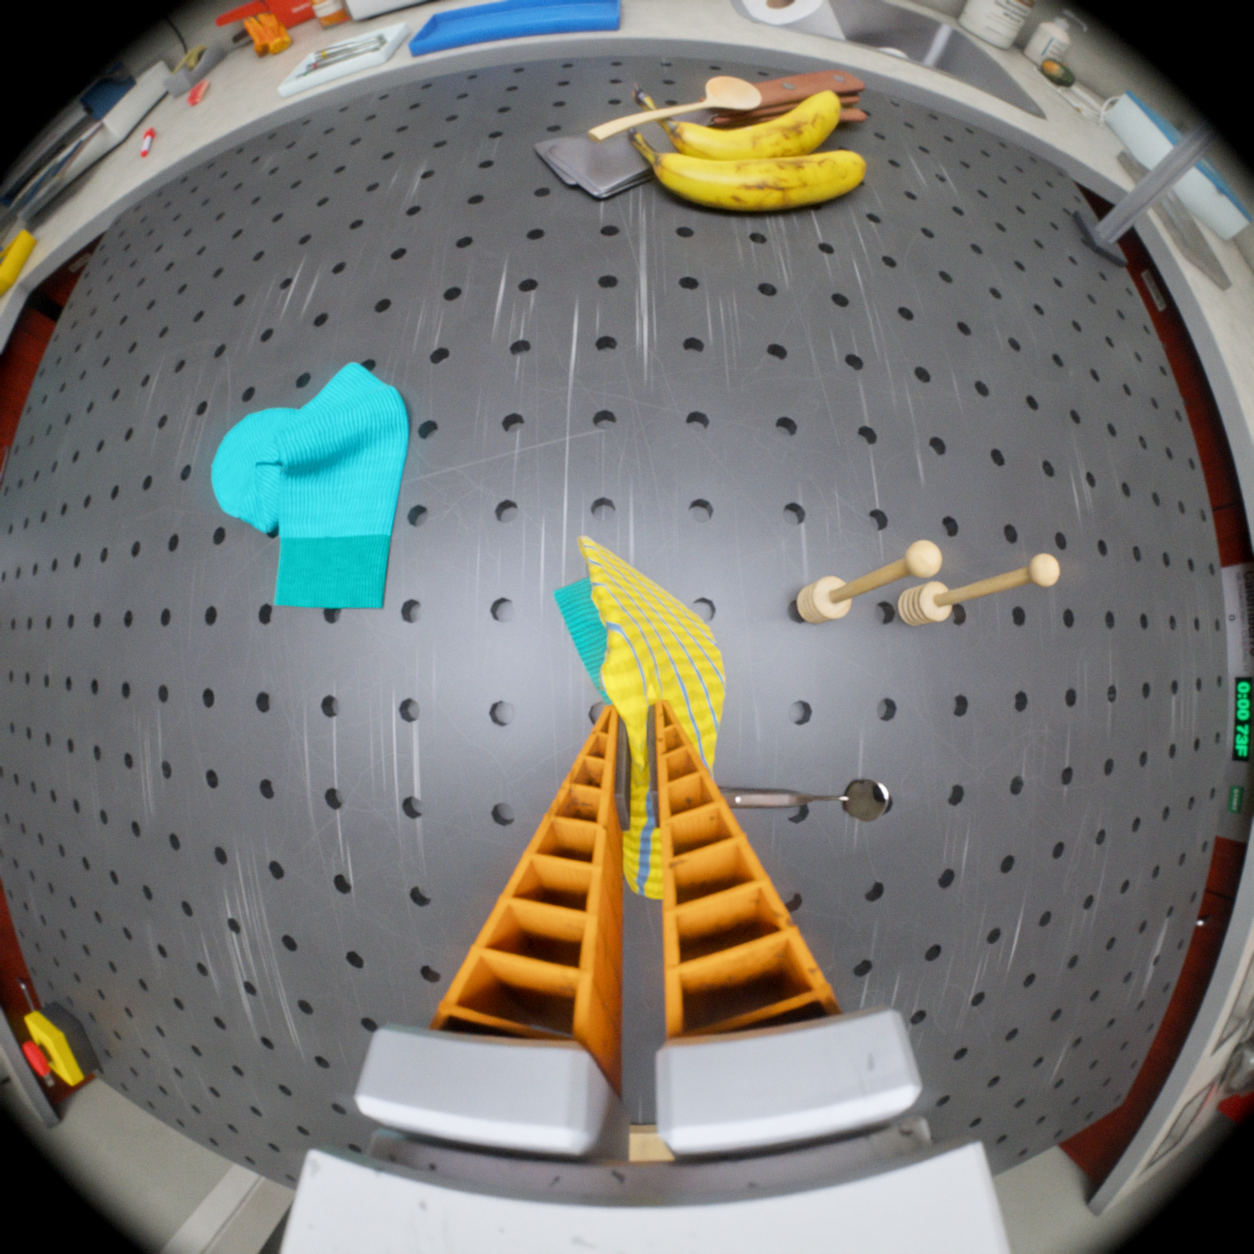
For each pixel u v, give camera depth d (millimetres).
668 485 257
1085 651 252
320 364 263
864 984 238
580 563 254
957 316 267
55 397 268
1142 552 257
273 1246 395
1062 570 255
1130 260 374
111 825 241
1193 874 238
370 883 242
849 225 272
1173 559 257
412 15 297
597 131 213
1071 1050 229
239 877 241
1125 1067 223
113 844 240
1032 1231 233
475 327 264
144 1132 338
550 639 252
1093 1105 221
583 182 262
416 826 245
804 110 232
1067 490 259
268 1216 335
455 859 244
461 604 253
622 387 261
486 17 287
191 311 270
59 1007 219
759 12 307
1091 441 262
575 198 272
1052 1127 221
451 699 249
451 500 256
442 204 273
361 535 251
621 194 272
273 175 282
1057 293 272
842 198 274
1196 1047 220
